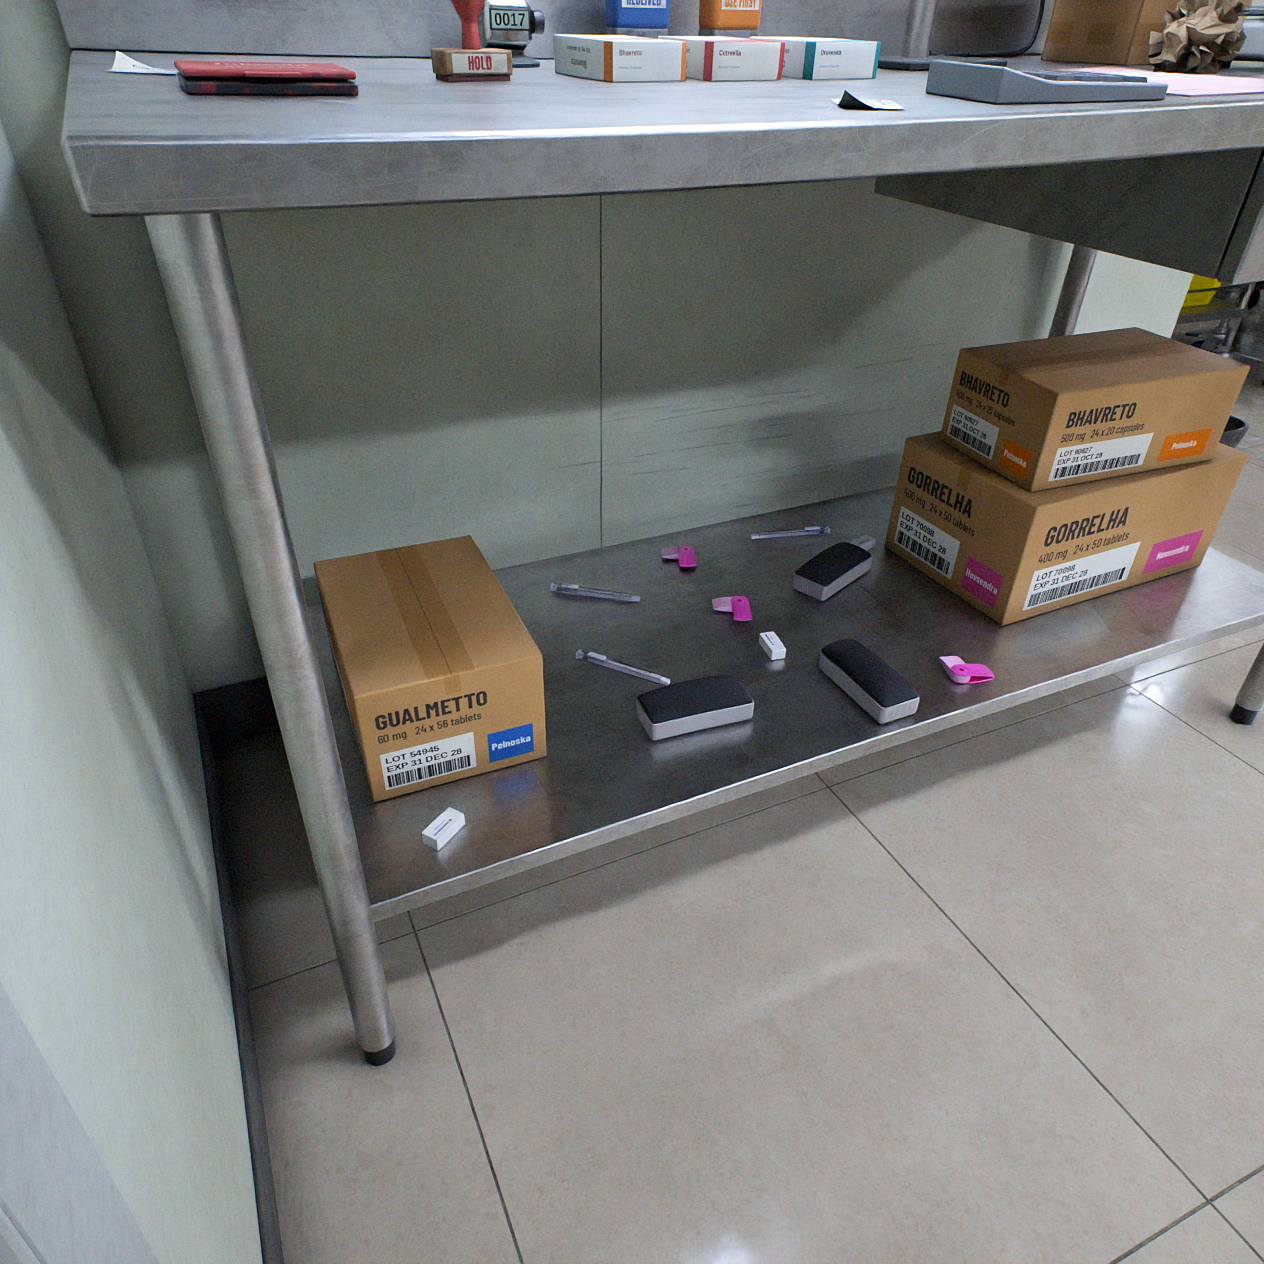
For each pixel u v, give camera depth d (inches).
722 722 42.49
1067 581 50.79
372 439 48.67
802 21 46.40
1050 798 52.10
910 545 55.25
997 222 43.55
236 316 21.68
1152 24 44.36
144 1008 20.74
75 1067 14.93
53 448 27.41
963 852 48.58
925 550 54.19
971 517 50.32
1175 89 31.97
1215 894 46.81
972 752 55.14
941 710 44.13
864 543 56.52
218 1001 32.41
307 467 47.96
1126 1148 36.38
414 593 41.19
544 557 57.24
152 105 22.08
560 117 23.13
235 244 41.48
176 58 34.54
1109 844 49.36
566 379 51.67
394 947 42.92
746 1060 38.77
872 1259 32.93
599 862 47.38
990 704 44.97
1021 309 63.76
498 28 36.66
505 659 37.22
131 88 25.05
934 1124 36.84
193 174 18.51
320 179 19.47
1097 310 66.97
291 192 19.37
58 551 24.02
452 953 42.71
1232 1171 35.86
